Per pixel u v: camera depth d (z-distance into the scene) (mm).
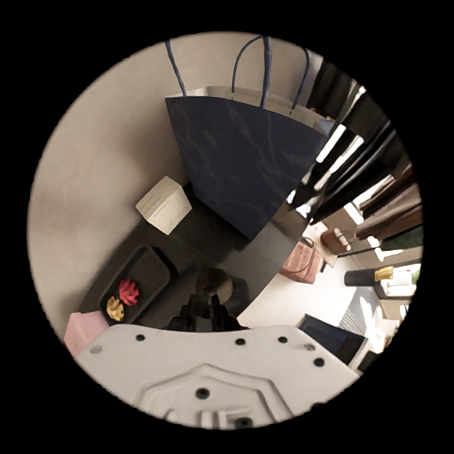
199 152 130
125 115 87
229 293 196
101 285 201
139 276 216
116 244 238
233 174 123
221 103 60
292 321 887
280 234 252
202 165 152
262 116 54
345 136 223
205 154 126
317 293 967
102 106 51
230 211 205
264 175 96
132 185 188
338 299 914
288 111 79
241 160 100
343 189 412
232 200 169
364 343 193
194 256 236
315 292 973
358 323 732
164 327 59
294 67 130
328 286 982
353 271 894
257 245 244
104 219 173
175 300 206
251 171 102
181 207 234
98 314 162
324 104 186
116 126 89
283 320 898
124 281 209
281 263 231
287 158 70
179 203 220
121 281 197
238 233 252
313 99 196
